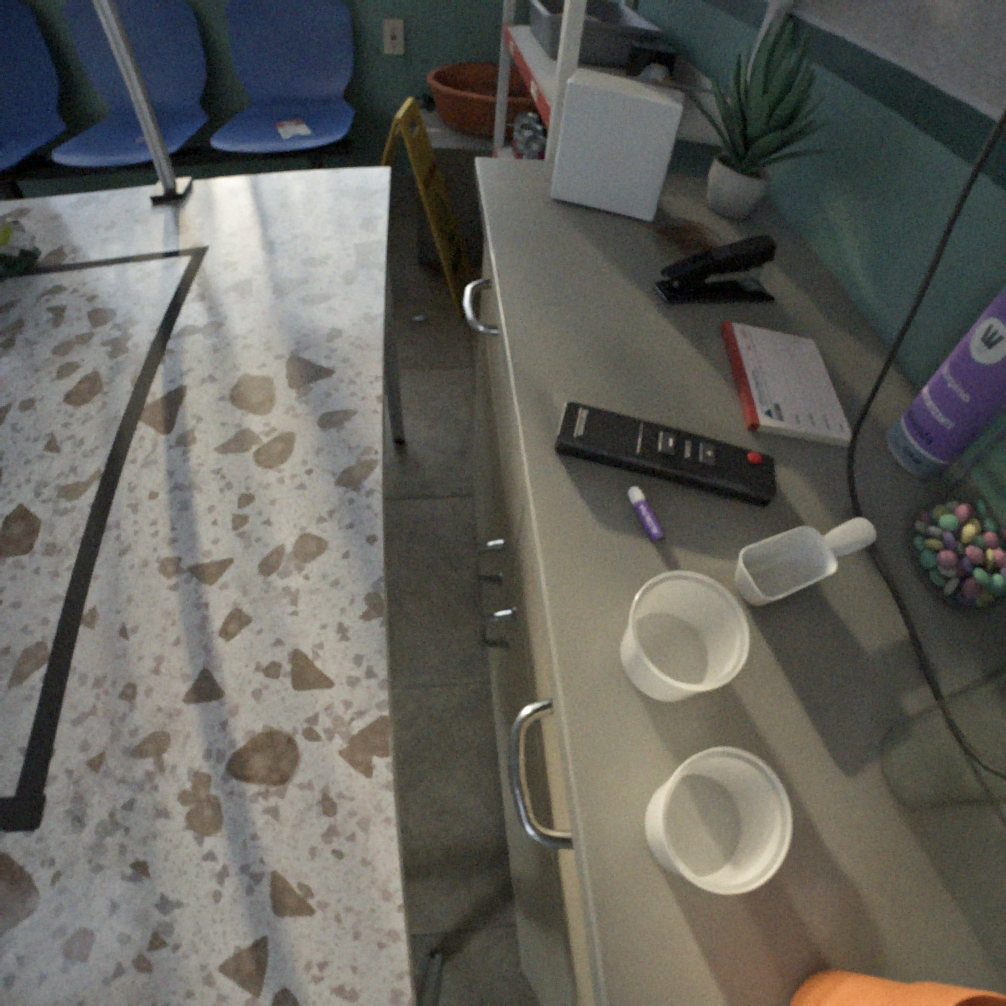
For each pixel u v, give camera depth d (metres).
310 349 0.585
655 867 0.260
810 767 0.296
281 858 0.320
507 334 0.481
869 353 0.542
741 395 0.462
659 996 0.224
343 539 0.459
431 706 1.065
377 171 0.854
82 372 0.539
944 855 0.268
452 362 1.614
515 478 0.586
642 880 0.256
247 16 1.474
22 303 0.600
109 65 1.491
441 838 0.928
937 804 0.285
